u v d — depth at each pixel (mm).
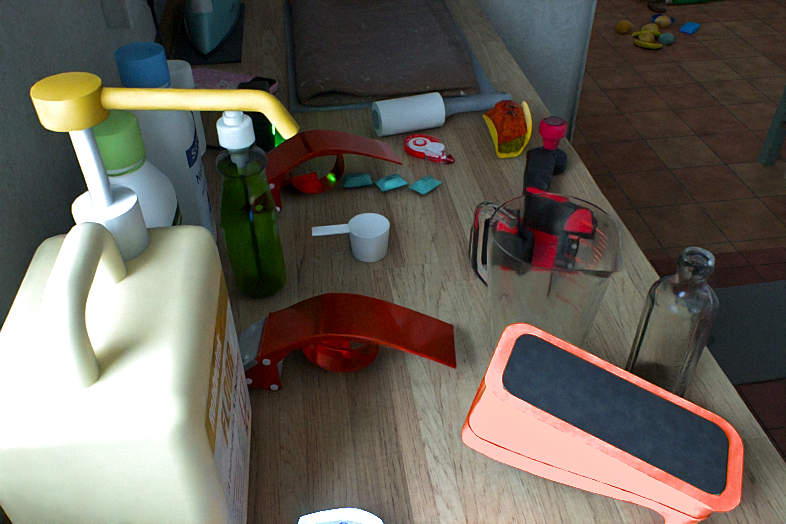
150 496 421
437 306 769
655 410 540
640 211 2481
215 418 451
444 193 940
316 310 654
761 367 1903
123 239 467
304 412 658
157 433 387
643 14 3945
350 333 628
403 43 1259
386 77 1153
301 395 674
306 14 1321
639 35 3610
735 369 1898
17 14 669
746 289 2147
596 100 3143
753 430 639
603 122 2986
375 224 844
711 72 3353
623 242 854
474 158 1009
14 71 649
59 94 407
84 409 383
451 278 805
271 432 641
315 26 1275
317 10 1351
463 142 1044
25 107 666
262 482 601
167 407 386
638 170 2690
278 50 1313
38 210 672
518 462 563
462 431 583
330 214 905
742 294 2129
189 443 401
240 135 657
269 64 1265
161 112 718
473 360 707
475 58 1264
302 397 672
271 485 598
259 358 649
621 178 2647
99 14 945
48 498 410
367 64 1196
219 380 477
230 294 787
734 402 664
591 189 944
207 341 447
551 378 538
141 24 1192
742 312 2069
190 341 425
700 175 2658
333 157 1014
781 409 1804
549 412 516
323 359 700
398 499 587
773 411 1799
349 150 890
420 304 771
